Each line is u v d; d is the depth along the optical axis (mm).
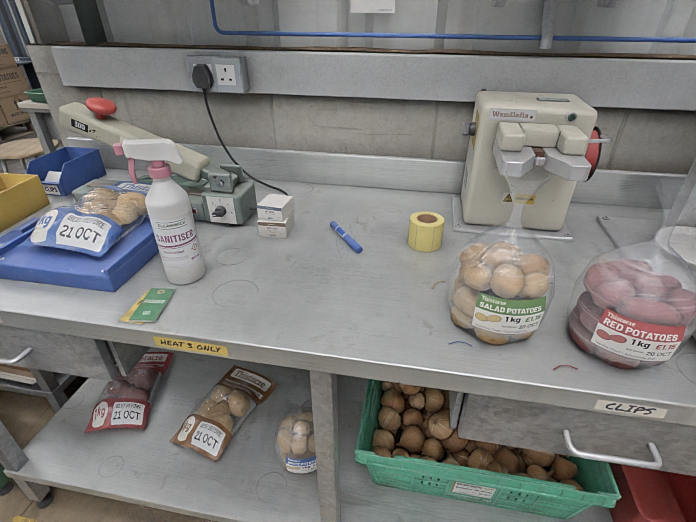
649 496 1107
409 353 640
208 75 1044
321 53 1028
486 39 1024
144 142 664
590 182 1064
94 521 1244
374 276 814
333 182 1197
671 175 1021
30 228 943
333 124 1147
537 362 625
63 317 711
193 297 758
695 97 931
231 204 946
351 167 1162
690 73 909
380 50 1052
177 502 1096
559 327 690
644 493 1113
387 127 1124
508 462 1078
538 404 623
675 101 942
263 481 1143
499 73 978
